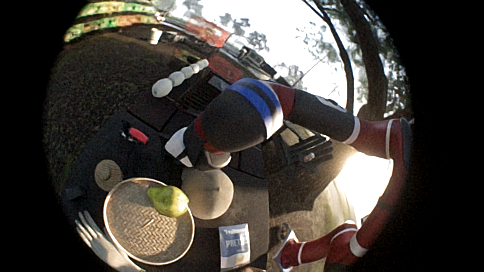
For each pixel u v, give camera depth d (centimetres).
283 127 145.8
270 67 2308.8
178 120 48.2
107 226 6.1
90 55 54.9
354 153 102.8
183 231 16.1
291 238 32.8
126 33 152.2
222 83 99.4
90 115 45.9
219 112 13.1
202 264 15.1
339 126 16.7
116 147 24.1
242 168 52.6
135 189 16.1
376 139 9.3
